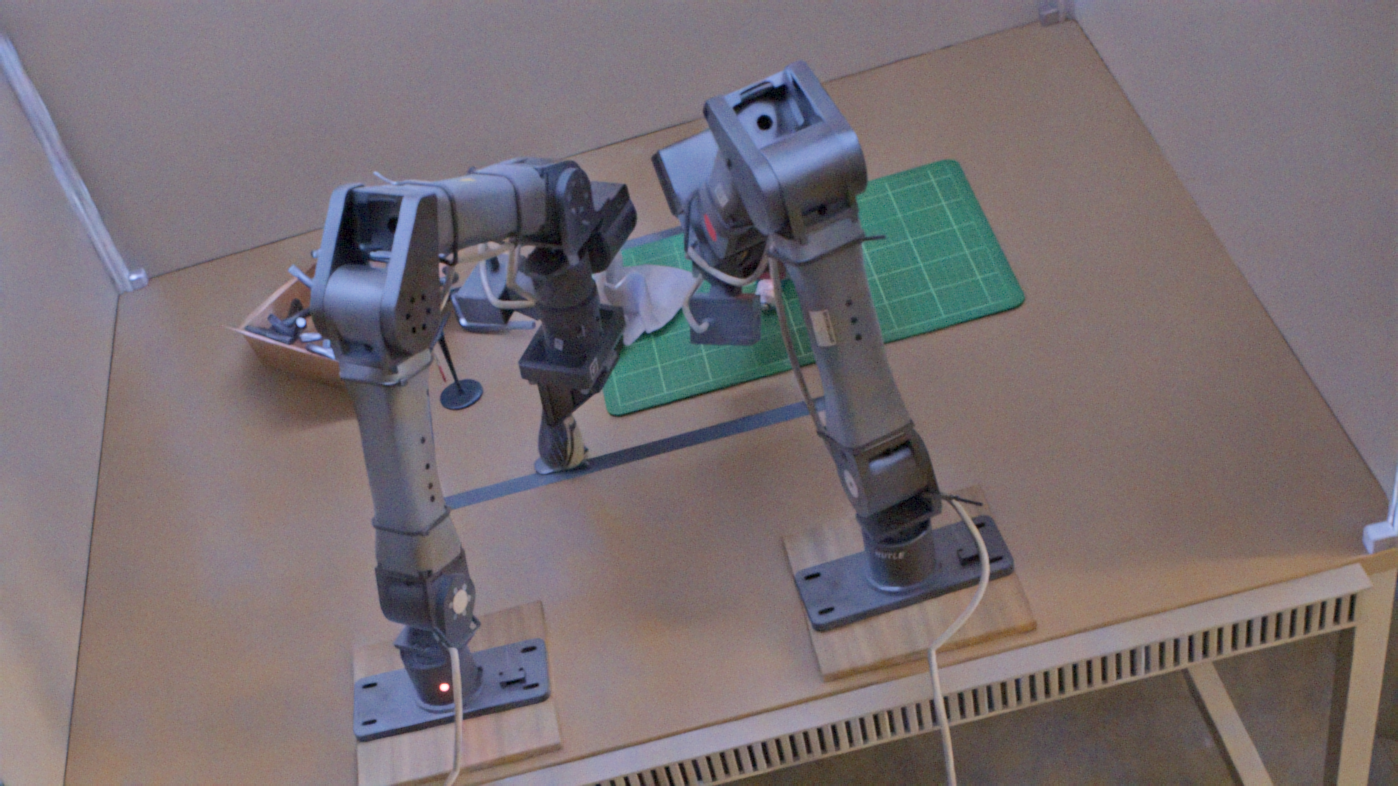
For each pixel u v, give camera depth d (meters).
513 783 1.584
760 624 1.632
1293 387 1.661
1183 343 1.737
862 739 1.567
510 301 1.680
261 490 1.948
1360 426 1.569
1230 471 1.612
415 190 1.407
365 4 2.069
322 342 2.085
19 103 2.089
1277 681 2.456
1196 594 1.528
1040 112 2.049
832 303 1.431
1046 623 1.548
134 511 1.980
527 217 1.529
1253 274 1.749
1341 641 1.632
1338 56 1.421
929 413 1.762
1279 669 2.468
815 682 1.570
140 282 2.280
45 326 1.990
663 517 1.759
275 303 2.097
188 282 2.267
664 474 1.800
